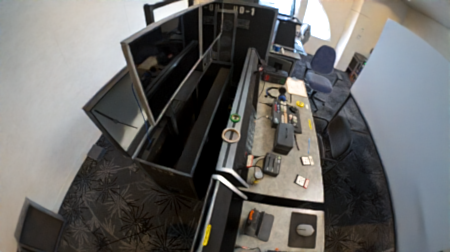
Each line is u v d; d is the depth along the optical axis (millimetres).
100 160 1689
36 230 679
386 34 905
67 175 1373
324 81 2302
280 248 695
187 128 1930
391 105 934
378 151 1047
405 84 759
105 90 696
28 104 772
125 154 905
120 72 810
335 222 1387
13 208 493
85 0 1015
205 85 2088
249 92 1158
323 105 2639
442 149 371
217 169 720
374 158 1957
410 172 639
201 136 1179
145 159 1021
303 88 1633
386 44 934
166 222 1359
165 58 608
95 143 1839
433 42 1253
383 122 1025
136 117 1019
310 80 2270
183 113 1714
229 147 809
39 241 660
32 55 678
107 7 1378
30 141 838
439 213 263
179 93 1038
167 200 1504
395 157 828
